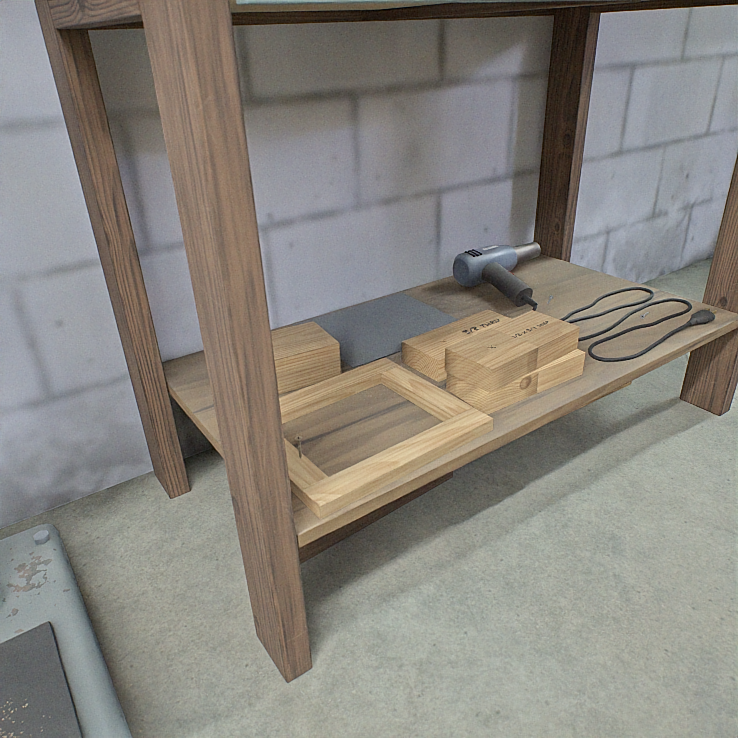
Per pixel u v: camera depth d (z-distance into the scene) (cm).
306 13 97.6
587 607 84.3
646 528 97.0
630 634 80.3
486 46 122.3
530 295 120.9
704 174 185.4
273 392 58.0
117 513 105.0
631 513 100.1
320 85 105.6
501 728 70.2
